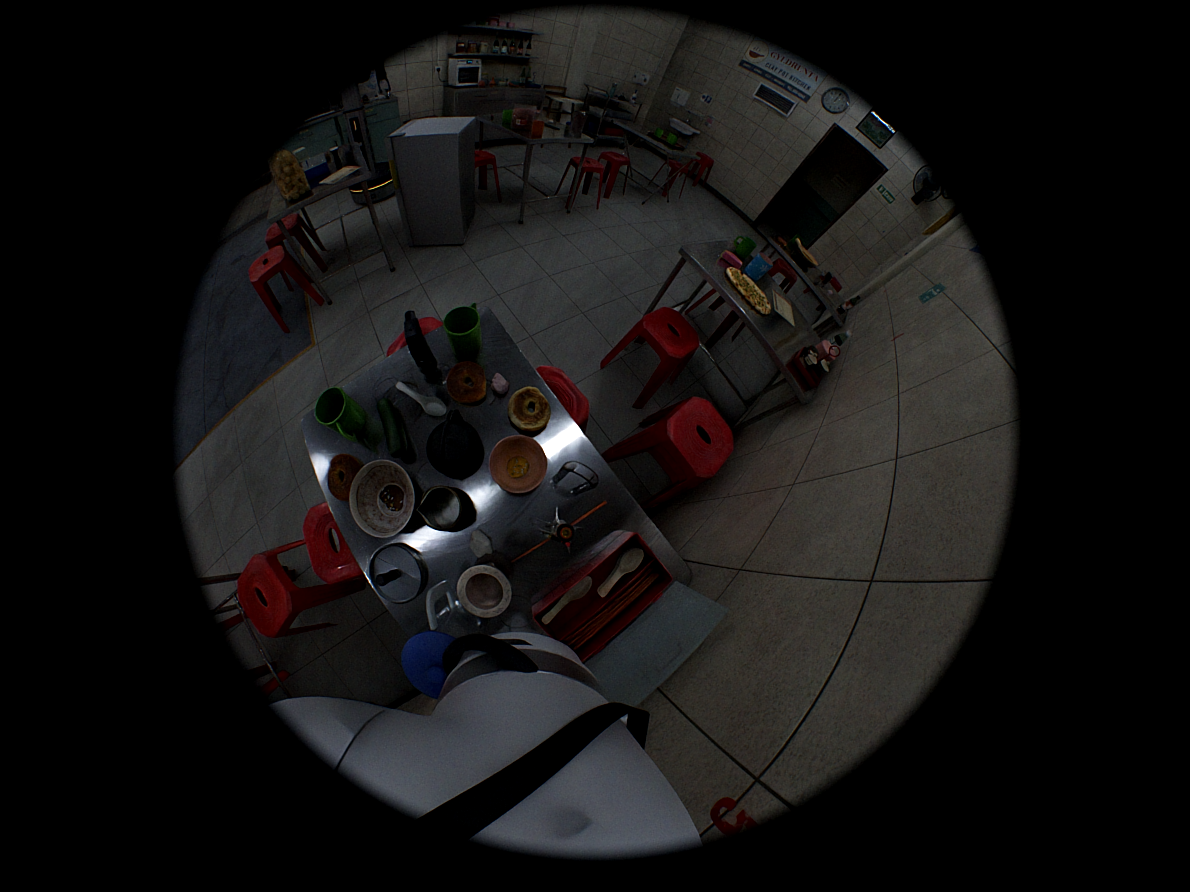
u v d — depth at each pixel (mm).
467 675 70
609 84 2191
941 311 462
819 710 149
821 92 1158
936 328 451
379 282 1359
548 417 594
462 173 1146
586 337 1632
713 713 239
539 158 2389
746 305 1015
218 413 757
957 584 119
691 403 995
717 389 1807
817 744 115
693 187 3248
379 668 772
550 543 538
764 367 2070
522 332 1525
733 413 1785
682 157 3260
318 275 1228
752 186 2847
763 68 1346
